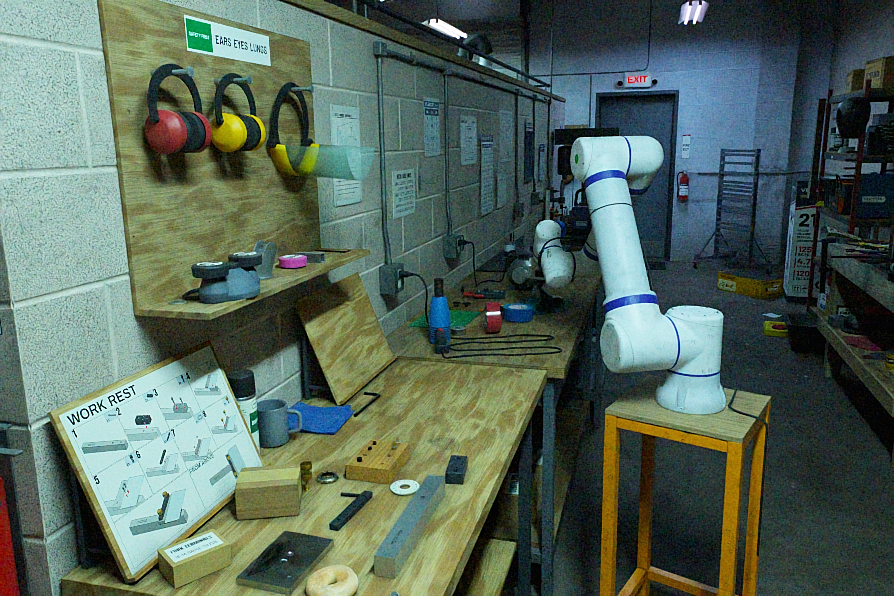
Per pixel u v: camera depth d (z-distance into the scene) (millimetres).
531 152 5677
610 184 2173
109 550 1242
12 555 1203
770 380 4826
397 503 1461
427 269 3208
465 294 3325
